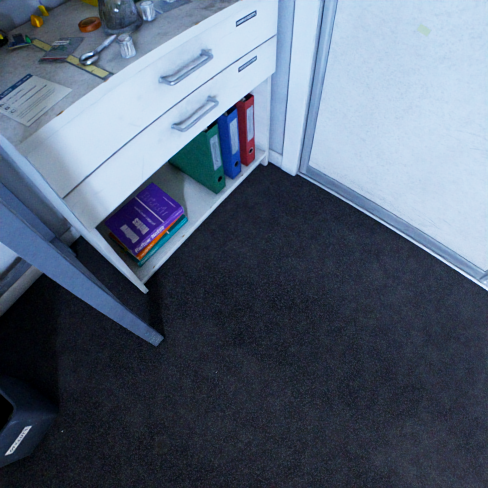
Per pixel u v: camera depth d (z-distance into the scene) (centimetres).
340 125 103.1
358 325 104.0
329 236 120.4
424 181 96.6
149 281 113.6
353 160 111.2
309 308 107.5
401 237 119.4
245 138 112.5
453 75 67.3
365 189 117.9
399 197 109.1
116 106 57.1
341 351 100.1
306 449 86.4
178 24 60.4
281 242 119.8
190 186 122.4
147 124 66.6
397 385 93.9
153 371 98.6
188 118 76.7
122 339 103.7
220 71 76.4
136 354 101.2
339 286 110.8
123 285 113.1
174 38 57.8
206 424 90.7
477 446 83.7
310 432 88.7
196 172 116.9
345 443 86.6
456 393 91.3
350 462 84.0
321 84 95.0
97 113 54.4
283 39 88.3
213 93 78.8
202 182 120.0
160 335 99.2
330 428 89.0
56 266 47.0
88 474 83.4
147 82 59.8
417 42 67.2
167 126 72.2
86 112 52.4
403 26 66.5
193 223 114.4
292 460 85.1
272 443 87.6
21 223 37.6
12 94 51.4
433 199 99.1
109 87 52.8
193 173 119.4
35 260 42.7
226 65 76.2
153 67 58.7
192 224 114.2
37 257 42.7
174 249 118.2
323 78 92.8
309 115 107.5
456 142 79.3
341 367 97.7
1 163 81.6
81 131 53.7
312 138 116.0
